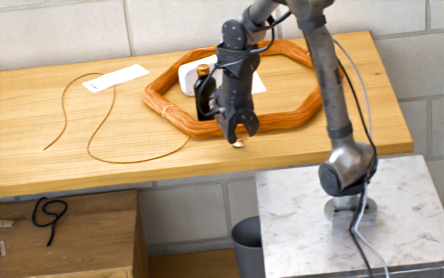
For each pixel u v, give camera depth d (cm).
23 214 286.1
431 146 301.4
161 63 277.7
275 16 279.8
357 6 279.3
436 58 287.6
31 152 242.1
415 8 280.2
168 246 314.9
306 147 230.7
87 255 265.6
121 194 289.9
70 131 249.2
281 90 256.4
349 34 281.4
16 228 280.2
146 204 307.2
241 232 298.0
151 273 306.4
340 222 200.5
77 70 279.5
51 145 244.0
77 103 262.0
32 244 272.7
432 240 194.6
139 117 251.8
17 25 278.4
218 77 259.5
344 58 268.6
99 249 267.4
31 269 262.8
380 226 200.4
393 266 189.3
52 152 241.0
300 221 204.7
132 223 276.4
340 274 189.9
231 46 206.7
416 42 285.0
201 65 241.1
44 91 270.2
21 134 250.5
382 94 249.0
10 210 288.6
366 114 241.1
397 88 291.6
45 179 230.5
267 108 248.9
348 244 196.3
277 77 263.0
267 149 231.8
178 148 235.5
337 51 272.7
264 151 231.1
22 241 274.4
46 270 261.8
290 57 270.8
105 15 277.9
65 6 276.3
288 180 218.5
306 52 265.7
